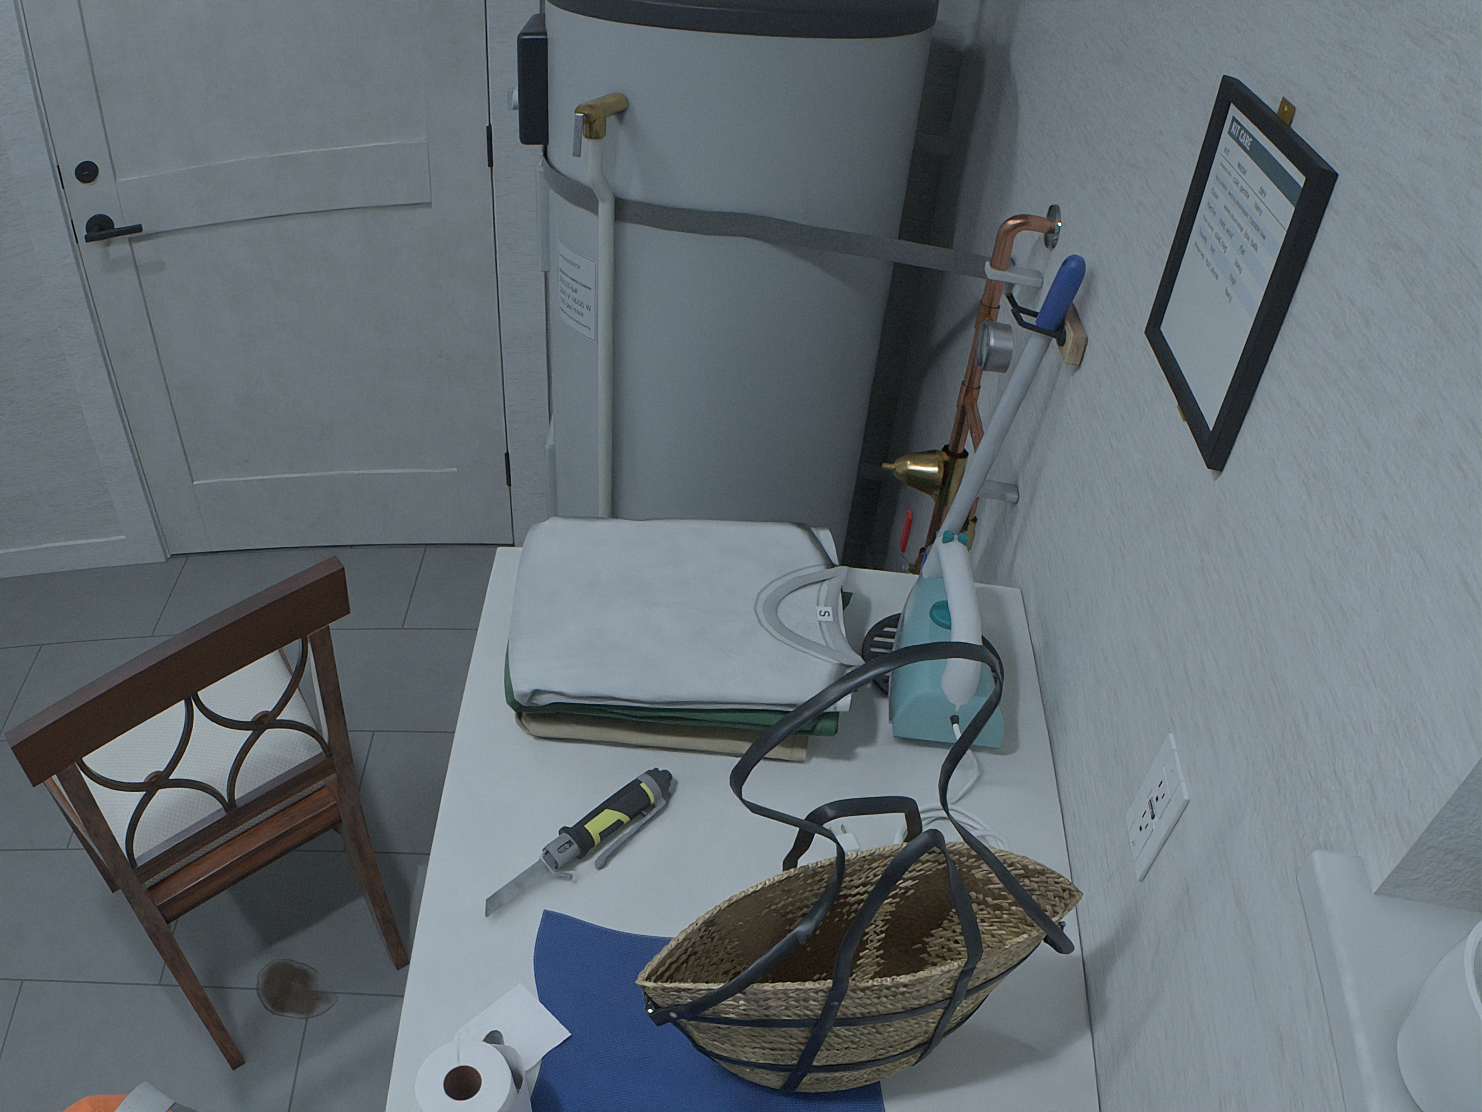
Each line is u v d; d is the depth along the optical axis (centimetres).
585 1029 106.6
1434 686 53.1
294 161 167.8
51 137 152.7
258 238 183.9
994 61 128.0
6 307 187.8
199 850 171.9
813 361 156.7
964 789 119.3
